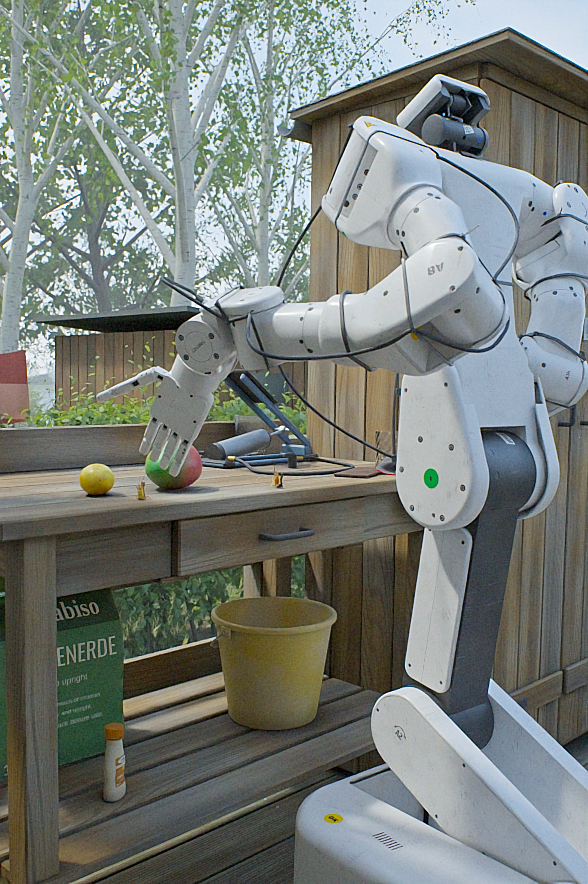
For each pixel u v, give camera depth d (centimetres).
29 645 124.3
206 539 145.5
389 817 136.7
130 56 1444.3
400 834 131.5
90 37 2269.4
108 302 2149.6
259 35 1082.1
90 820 145.9
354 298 109.0
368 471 183.8
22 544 122.8
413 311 100.5
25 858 126.0
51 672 127.1
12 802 128.0
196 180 2082.8
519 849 121.9
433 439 130.1
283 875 187.1
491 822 125.6
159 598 543.0
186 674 217.7
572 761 135.9
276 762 169.3
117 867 188.9
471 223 131.8
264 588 227.5
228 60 1100.6
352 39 1716.5
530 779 138.9
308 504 162.5
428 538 138.7
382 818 136.4
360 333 105.3
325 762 170.0
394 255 215.5
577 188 148.4
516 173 141.3
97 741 171.5
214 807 151.0
